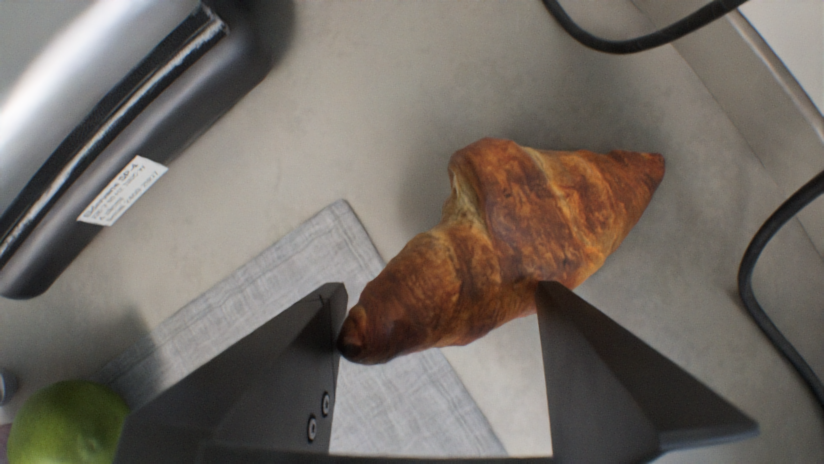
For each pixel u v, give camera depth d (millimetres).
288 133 239
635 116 216
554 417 127
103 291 246
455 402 213
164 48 172
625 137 216
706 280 204
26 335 253
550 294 137
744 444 192
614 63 220
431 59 233
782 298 197
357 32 240
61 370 246
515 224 159
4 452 189
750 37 163
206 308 234
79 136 176
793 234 199
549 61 225
